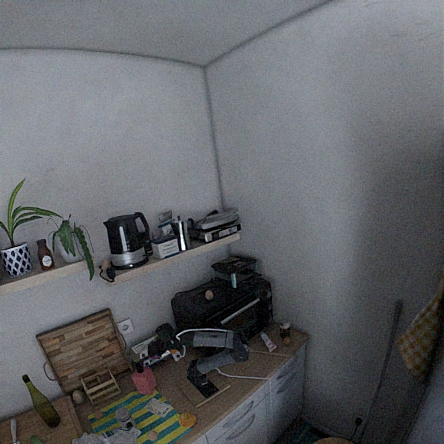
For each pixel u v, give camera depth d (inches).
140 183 49.70
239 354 36.73
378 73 30.62
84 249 34.16
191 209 58.86
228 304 49.05
